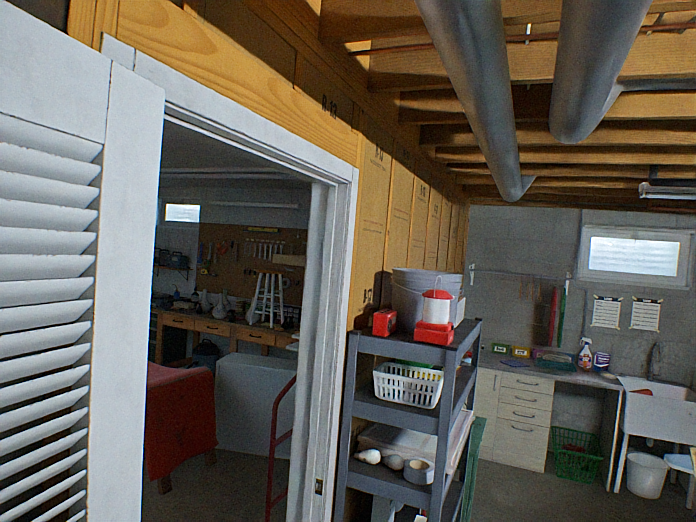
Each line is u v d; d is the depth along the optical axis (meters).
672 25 1.066
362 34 1.180
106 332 0.598
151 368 3.660
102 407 0.601
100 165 0.569
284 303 5.264
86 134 0.537
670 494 3.407
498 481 3.485
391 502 1.785
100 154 0.568
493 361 3.873
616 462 3.896
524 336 4.218
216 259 5.628
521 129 2.145
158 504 2.810
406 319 1.746
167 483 2.965
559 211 4.093
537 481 3.522
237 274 5.537
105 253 0.585
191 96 0.804
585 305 3.987
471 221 4.417
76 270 0.563
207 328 4.888
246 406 3.644
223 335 4.799
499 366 3.720
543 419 3.615
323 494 1.588
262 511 2.848
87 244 0.571
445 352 1.494
